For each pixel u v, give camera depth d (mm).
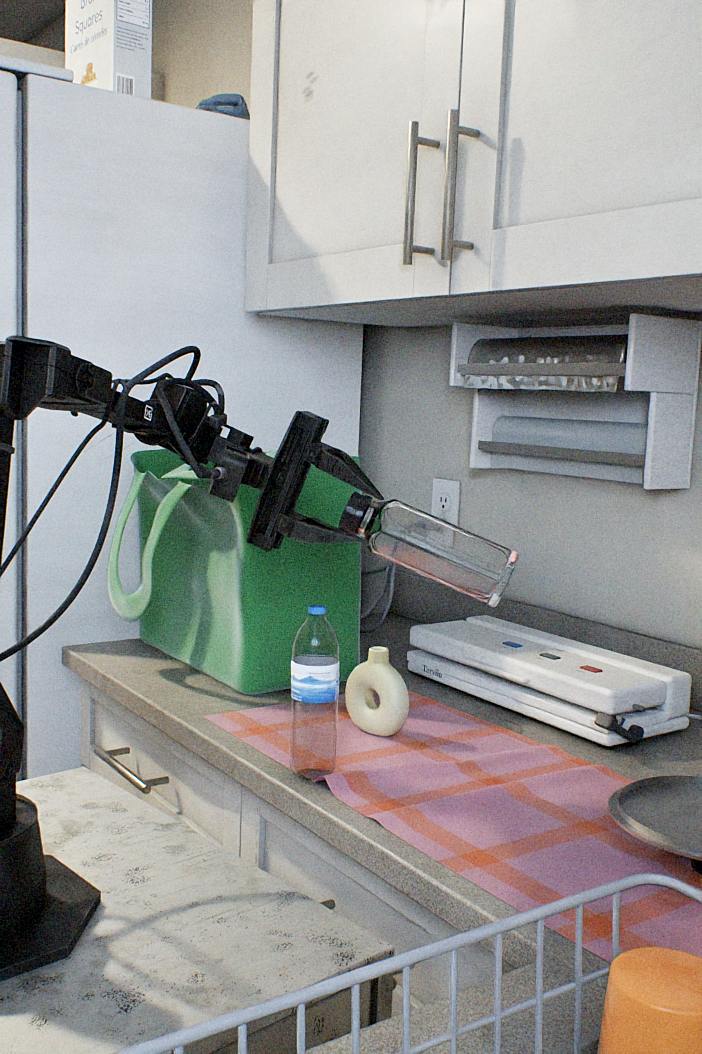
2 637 1600
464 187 1245
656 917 815
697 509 1386
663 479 1360
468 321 1675
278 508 1092
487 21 1202
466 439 1759
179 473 1436
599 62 1080
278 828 1145
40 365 788
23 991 712
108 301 1628
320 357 1864
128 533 1697
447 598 1793
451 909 846
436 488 1821
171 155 1657
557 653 1367
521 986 712
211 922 814
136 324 1659
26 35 3423
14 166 1523
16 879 765
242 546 1343
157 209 1655
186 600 1540
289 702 1344
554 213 1139
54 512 1622
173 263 1682
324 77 1492
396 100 1359
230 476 1006
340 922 823
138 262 1648
